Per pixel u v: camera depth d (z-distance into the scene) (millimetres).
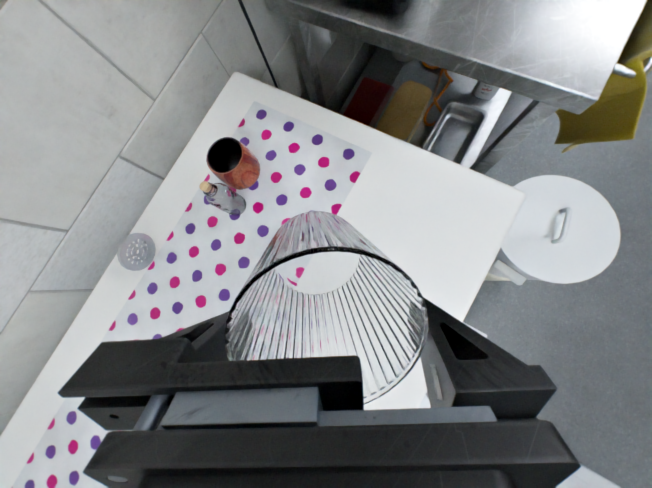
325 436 54
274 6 576
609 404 1005
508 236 759
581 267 714
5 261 403
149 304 455
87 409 76
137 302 460
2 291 419
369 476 51
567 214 706
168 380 69
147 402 75
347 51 1047
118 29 387
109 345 82
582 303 1080
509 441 50
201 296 442
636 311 1045
